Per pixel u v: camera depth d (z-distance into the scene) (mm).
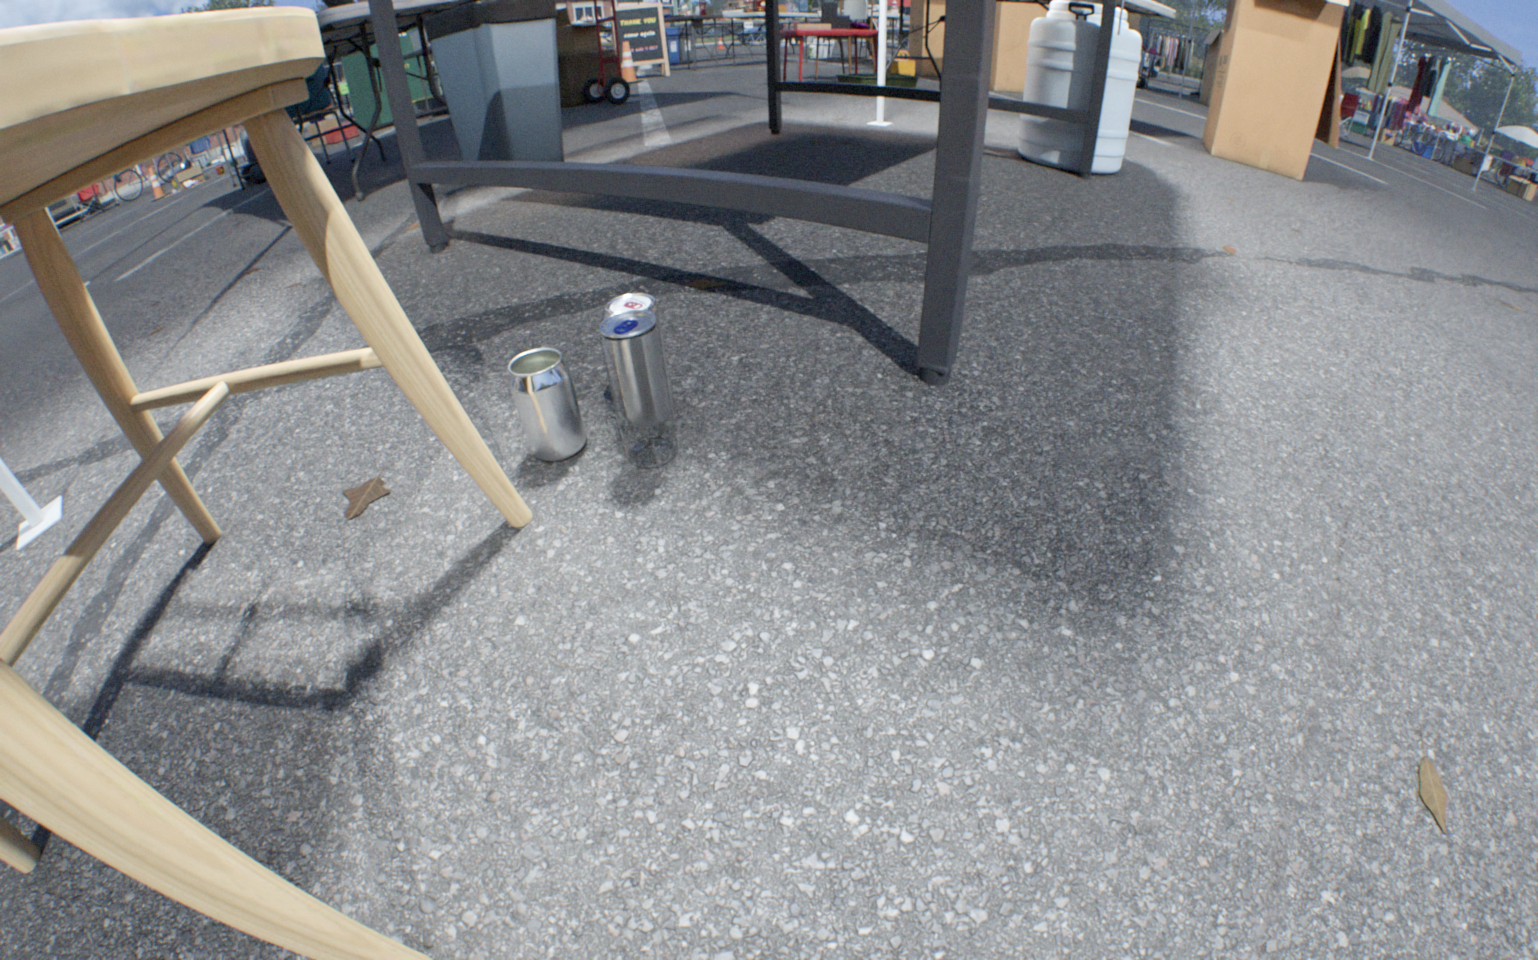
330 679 404
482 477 498
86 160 219
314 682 400
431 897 284
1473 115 38671
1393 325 938
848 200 652
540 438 600
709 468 616
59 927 190
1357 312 977
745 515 561
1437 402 698
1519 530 460
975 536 531
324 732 366
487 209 1554
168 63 149
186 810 291
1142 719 374
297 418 721
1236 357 795
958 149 551
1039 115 1691
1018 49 4181
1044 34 1596
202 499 581
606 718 397
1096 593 470
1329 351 824
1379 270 1245
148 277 1635
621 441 656
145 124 186
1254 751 338
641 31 5885
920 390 723
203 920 233
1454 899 209
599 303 955
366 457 644
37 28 86
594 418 692
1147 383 733
